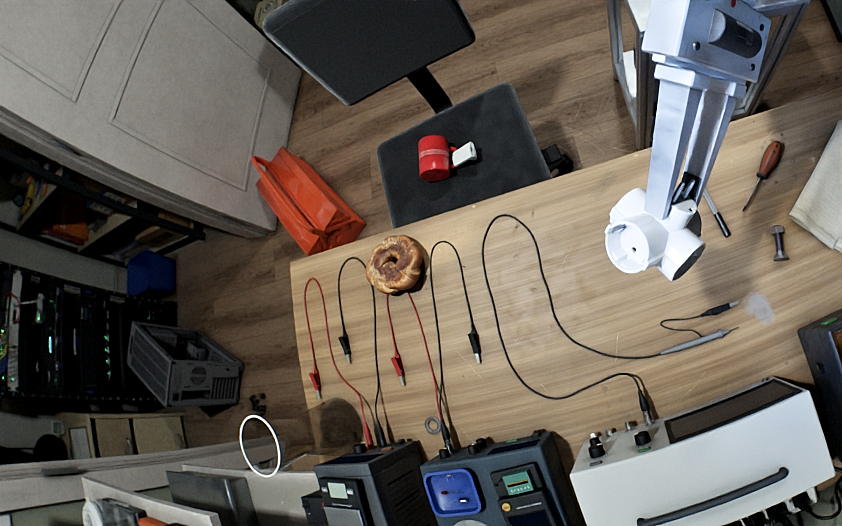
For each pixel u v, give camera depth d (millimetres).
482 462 456
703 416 470
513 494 420
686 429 440
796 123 708
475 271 646
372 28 762
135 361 879
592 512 376
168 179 935
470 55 1744
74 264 1002
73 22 514
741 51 299
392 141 1059
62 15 467
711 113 335
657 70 293
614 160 704
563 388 571
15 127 351
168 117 952
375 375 585
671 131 298
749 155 691
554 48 1722
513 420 554
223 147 1230
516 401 566
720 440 400
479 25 1808
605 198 680
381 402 567
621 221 320
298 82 1772
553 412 557
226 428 1144
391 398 570
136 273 1295
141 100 827
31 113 388
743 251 632
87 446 539
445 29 872
